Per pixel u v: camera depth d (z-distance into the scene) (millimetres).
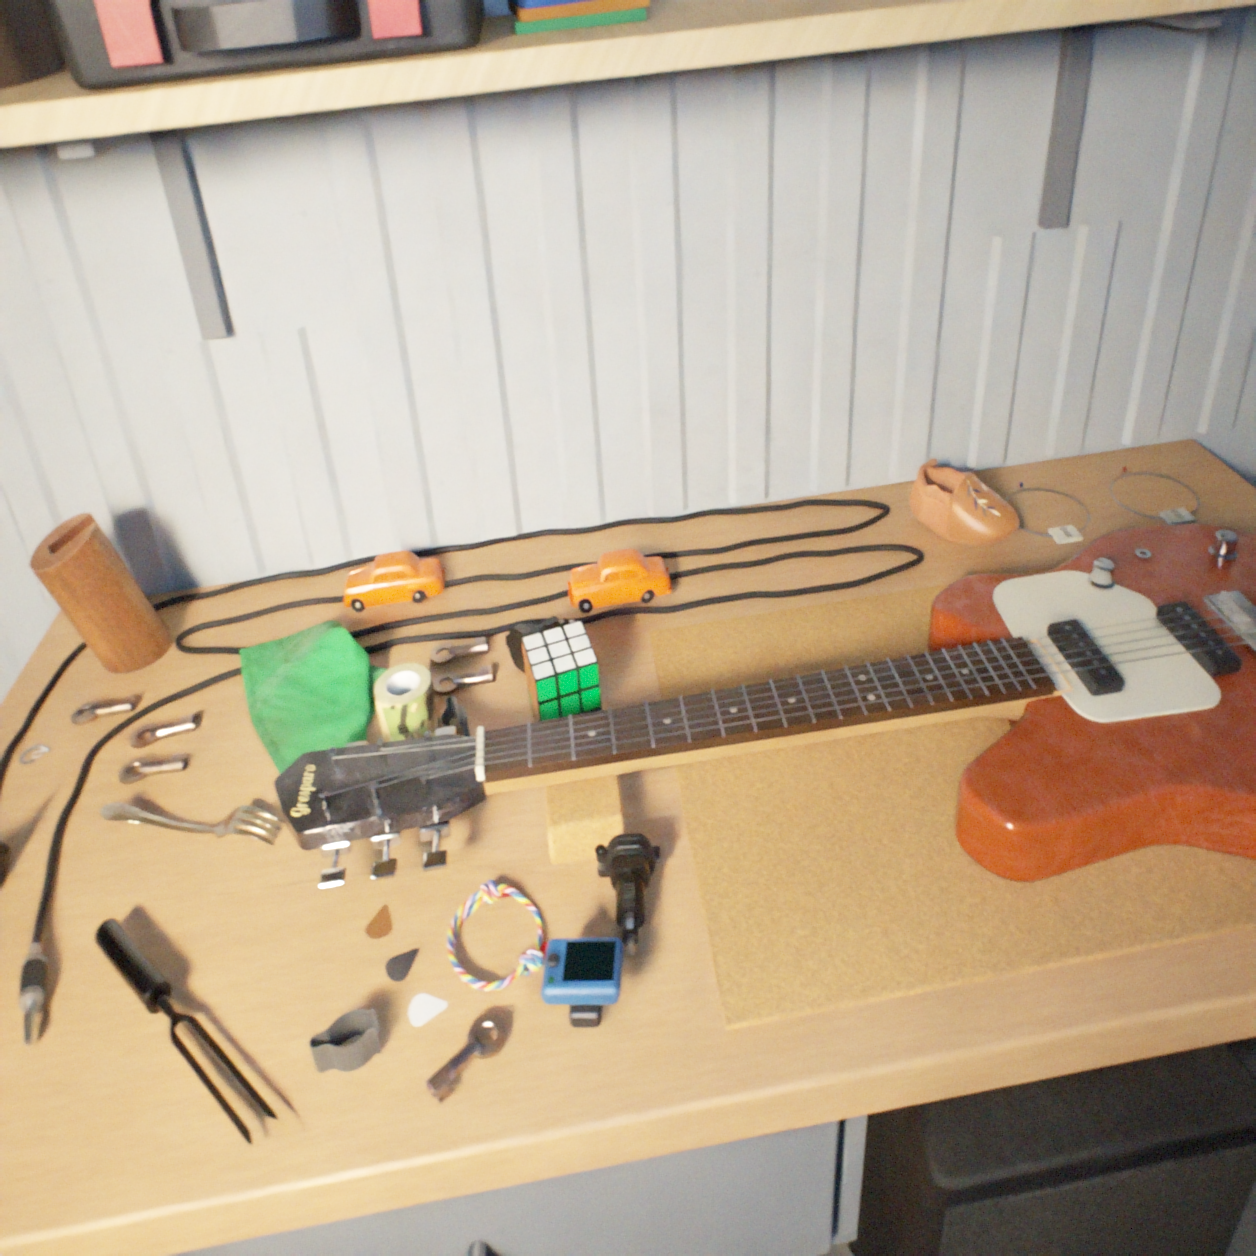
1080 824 636
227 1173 549
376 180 888
